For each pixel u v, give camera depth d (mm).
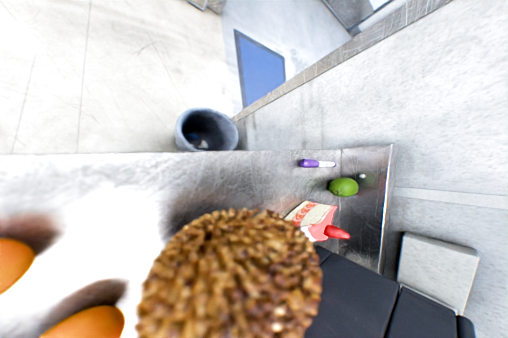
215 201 176
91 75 668
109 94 710
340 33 1946
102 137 712
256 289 72
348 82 384
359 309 192
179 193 150
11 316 96
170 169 142
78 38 633
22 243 87
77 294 113
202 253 95
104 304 124
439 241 307
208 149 998
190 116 654
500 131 234
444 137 279
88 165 109
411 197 334
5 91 545
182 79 891
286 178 252
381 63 326
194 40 906
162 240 145
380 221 340
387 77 324
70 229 107
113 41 698
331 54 399
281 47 1345
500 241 255
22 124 575
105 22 675
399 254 377
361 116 378
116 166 118
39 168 96
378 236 351
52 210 101
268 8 1209
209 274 88
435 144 290
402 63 301
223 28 1005
